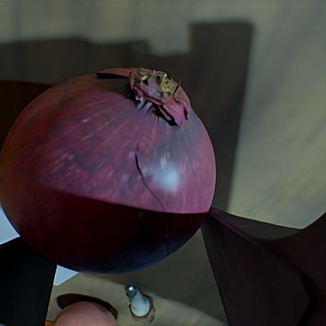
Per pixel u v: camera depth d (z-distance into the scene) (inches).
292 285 2.02
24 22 4.54
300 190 6.48
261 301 2.71
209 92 5.05
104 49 4.72
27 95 5.50
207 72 4.80
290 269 2.02
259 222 3.40
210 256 4.86
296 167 6.03
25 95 5.51
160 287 10.82
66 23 4.49
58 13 4.40
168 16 4.27
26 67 5.09
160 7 4.19
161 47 4.60
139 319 11.00
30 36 4.69
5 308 3.44
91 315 11.26
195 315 12.42
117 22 4.40
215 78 4.86
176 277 10.11
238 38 4.38
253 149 5.82
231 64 4.66
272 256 2.32
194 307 11.81
